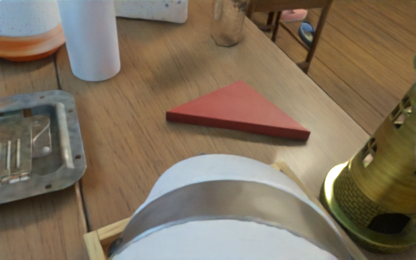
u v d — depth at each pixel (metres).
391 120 0.199
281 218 0.080
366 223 0.227
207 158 0.142
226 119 0.295
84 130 0.285
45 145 0.266
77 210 0.231
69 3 0.279
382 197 0.211
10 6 0.301
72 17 0.287
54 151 0.264
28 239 0.213
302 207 0.091
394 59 1.948
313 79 1.712
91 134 0.283
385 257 0.230
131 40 0.397
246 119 0.298
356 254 0.215
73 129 0.267
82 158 0.247
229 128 0.302
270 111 0.309
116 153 0.271
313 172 0.278
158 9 0.423
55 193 0.239
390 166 0.200
